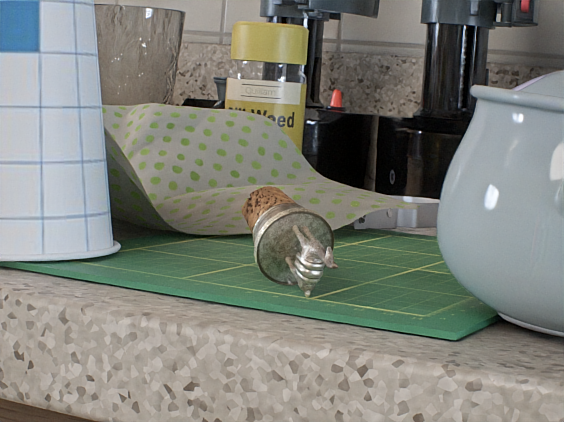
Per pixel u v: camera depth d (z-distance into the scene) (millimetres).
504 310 402
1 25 461
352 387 368
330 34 1045
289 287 453
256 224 452
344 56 1027
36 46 463
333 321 411
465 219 397
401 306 430
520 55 977
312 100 944
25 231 462
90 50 483
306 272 429
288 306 414
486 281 394
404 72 1006
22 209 462
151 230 607
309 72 940
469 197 397
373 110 1019
